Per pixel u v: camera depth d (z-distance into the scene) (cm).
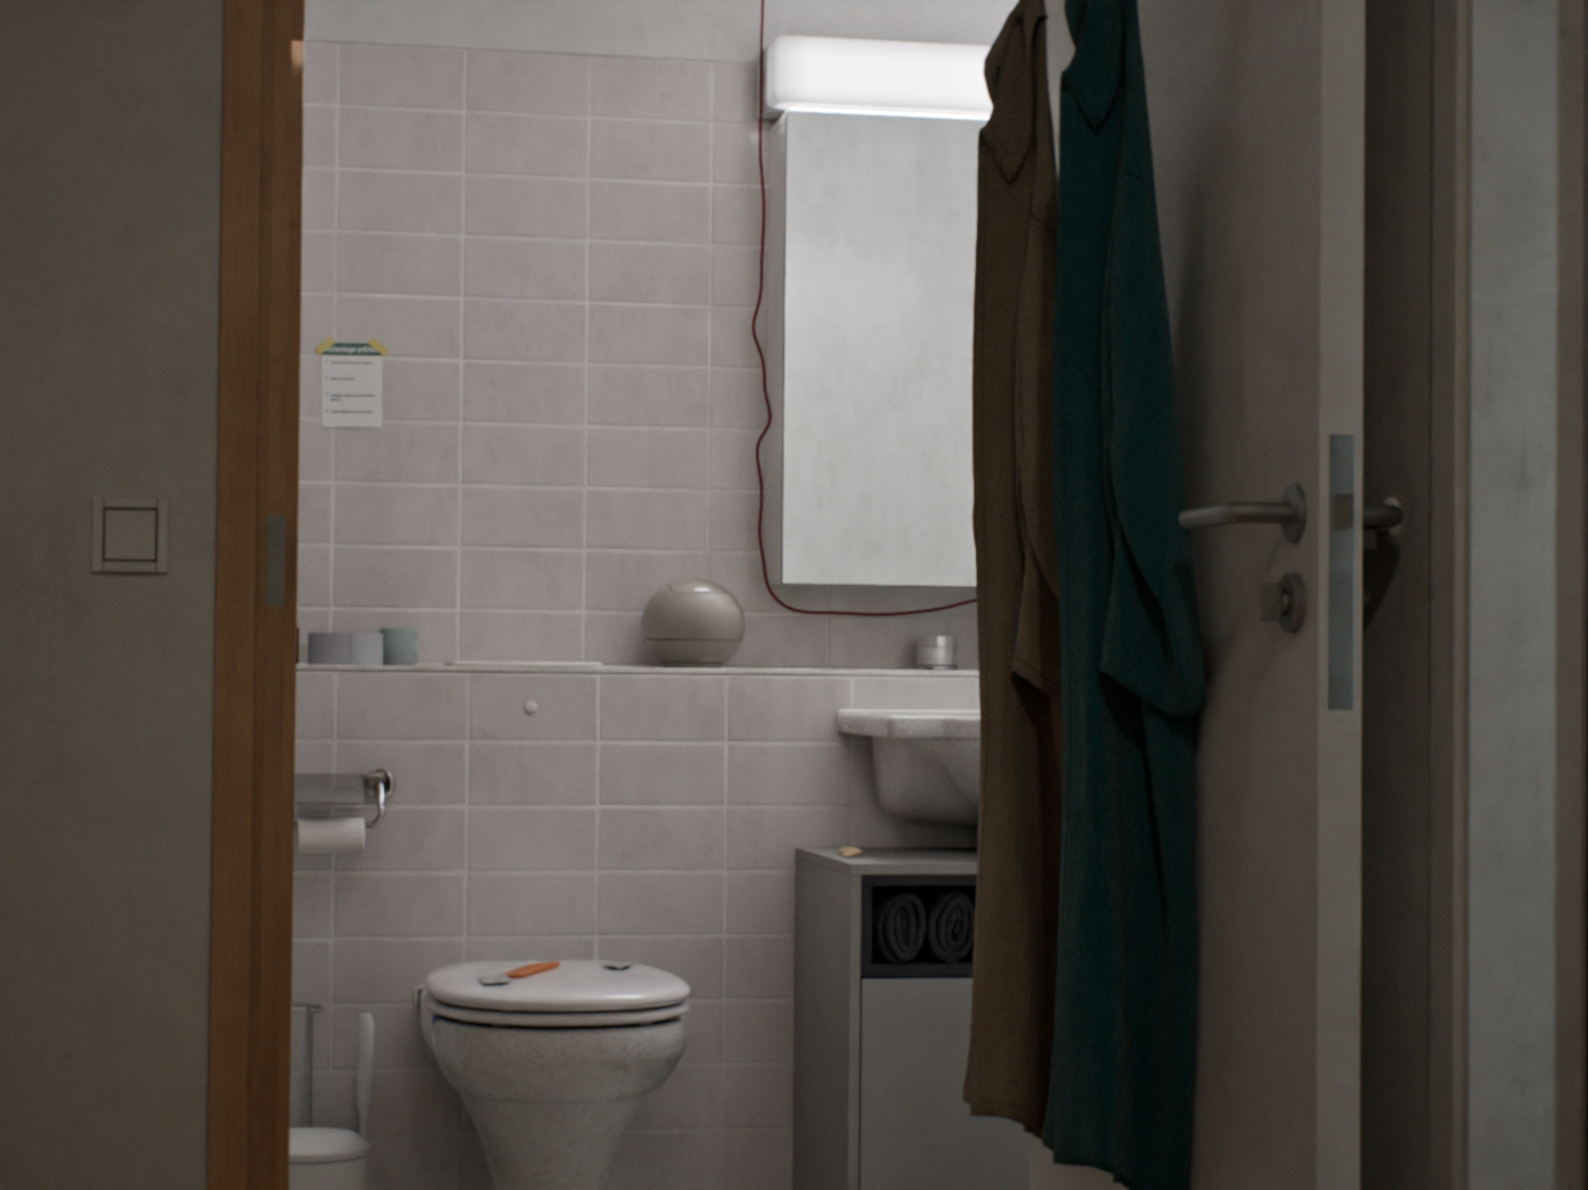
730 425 482.1
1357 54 254.3
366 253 471.3
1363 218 254.1
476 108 475.3
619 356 478.9
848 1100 422.2
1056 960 315.3
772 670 462.8
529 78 477.1
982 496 317.2
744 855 461.2
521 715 455.0
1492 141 251.4
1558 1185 250.3
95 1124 317.8
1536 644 251.1
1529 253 251.8
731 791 461.1
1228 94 276.6
